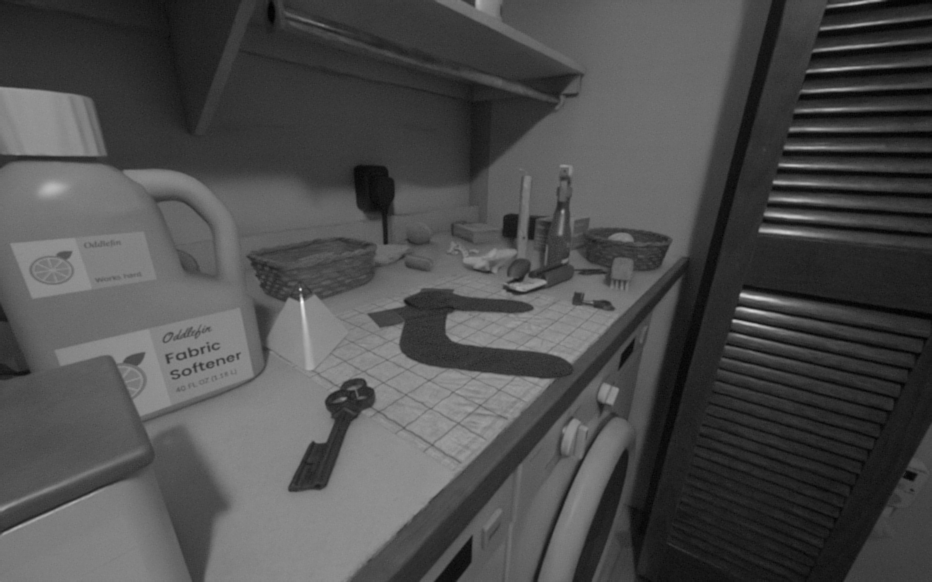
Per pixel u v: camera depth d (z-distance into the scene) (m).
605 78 1.013
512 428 0.343
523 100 1.169
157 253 0.316
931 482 0.825
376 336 0.507
